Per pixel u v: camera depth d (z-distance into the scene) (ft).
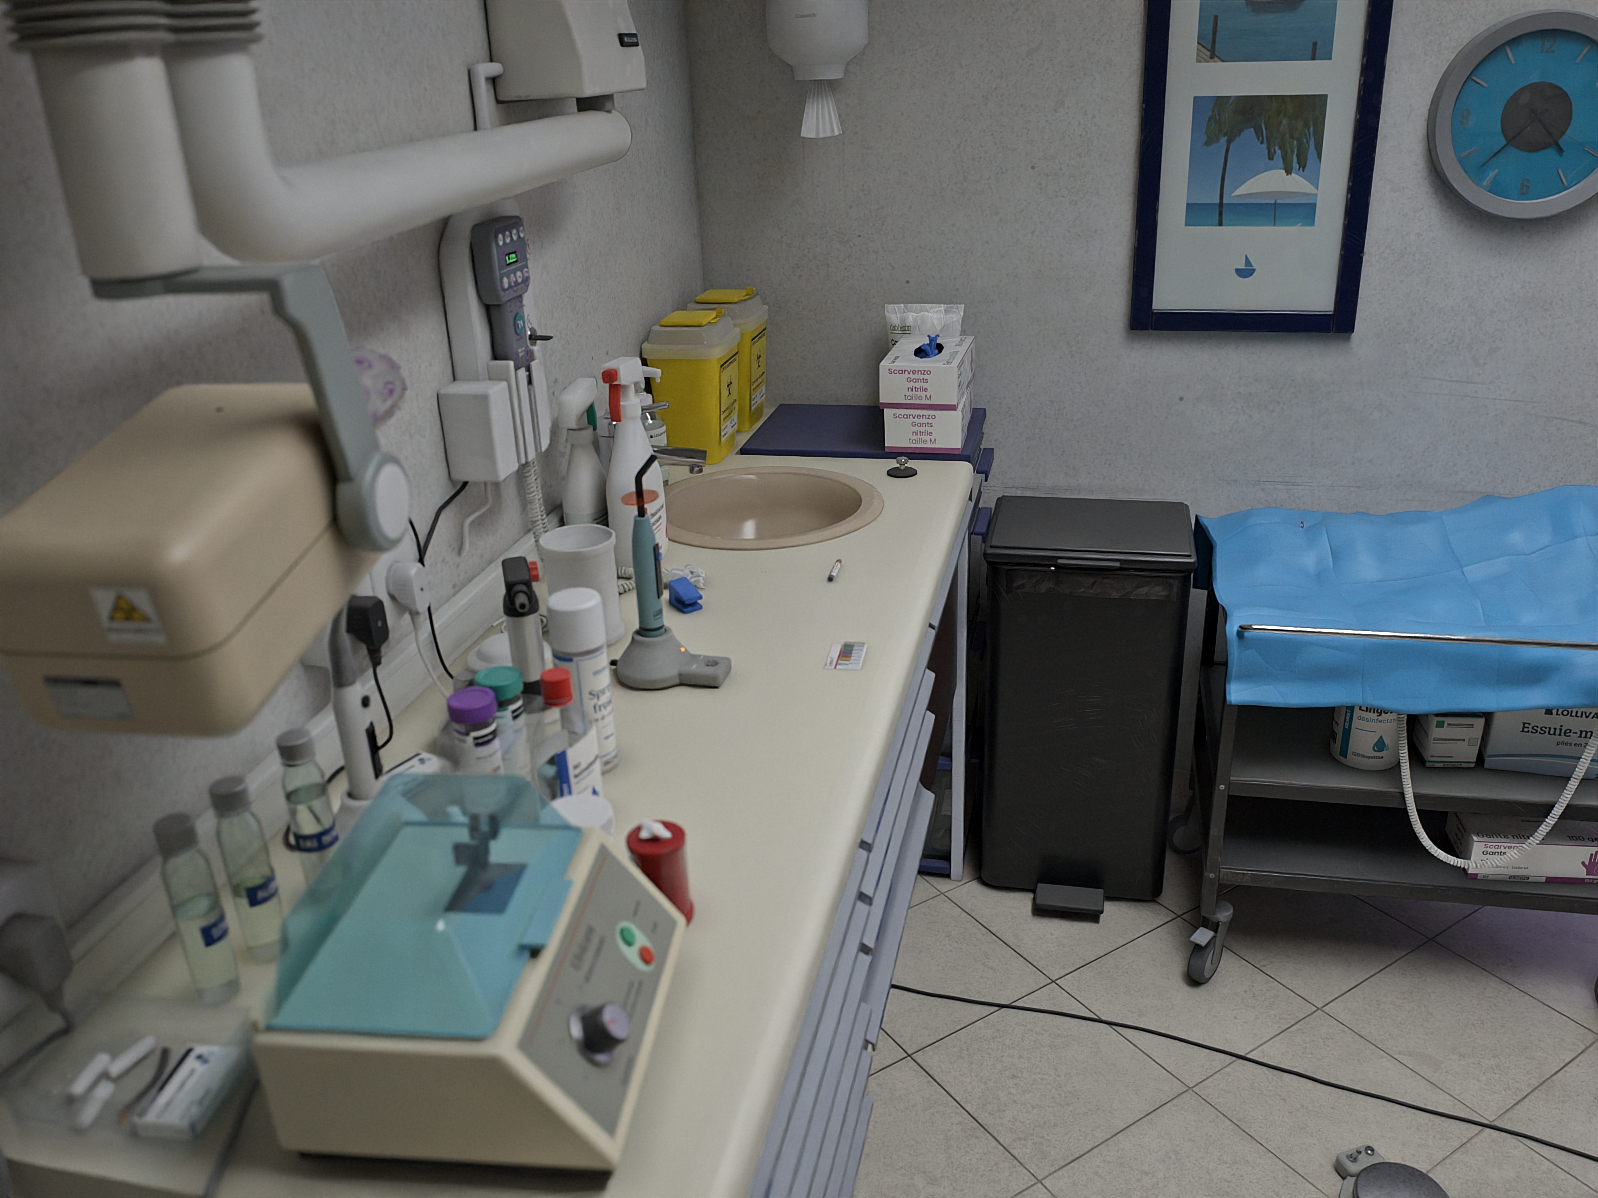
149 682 2.369
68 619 2.312
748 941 3.248
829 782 3.934
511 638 4.367
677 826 3.287
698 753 4.124
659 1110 2.737
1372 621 6.072
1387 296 7.009
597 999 2.718
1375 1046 6.494
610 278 6.321
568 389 5.479
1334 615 6.142
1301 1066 6.385
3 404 2.813
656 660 4.520
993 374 7.650
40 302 2.898
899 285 7.560
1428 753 6.477
